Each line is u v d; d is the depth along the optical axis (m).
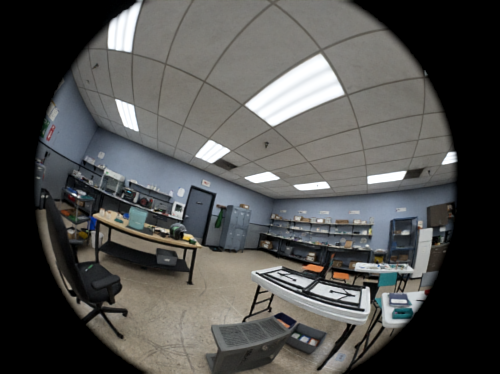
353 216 3.331
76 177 1.271
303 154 2.316
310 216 4.788
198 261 2.695
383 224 2.302
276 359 0.334
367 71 0.474
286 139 2.030
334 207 4.061
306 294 0.688
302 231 4.833
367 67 0.435
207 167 4.216
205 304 1.165
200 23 0.429
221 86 1.249
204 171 4.599
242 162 3.314
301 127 1.660
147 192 3.287
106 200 2.316
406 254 1.113
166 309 0.787
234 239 4.435
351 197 3.598
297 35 0.486
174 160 3.932
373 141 1.259
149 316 0.546
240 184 5.412
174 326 0.582
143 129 2.335
